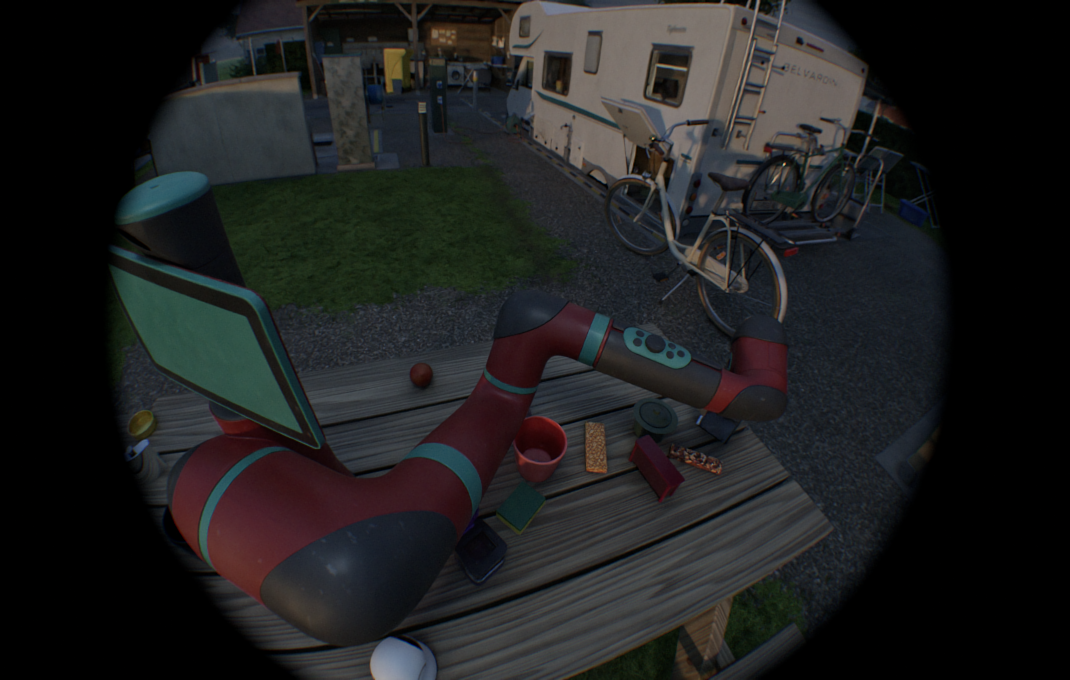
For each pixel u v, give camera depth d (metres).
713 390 0.547
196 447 0.331
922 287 3.320
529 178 4.752
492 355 0.640
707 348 2.282
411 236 3.211
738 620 1.117
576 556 0.627
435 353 1.436
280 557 0.254
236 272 0.290
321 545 0.262
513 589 0.578
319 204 3.679
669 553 0.635
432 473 0.376
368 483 0.334
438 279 2.691
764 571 0.607
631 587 0.588
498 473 0.745
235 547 0.260
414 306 2.413
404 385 0.911
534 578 0.594
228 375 0.289
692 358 0.565
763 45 2.749
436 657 0.489
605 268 2.998
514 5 10.392
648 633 0.531
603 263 3.063
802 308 2.748
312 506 0.286
